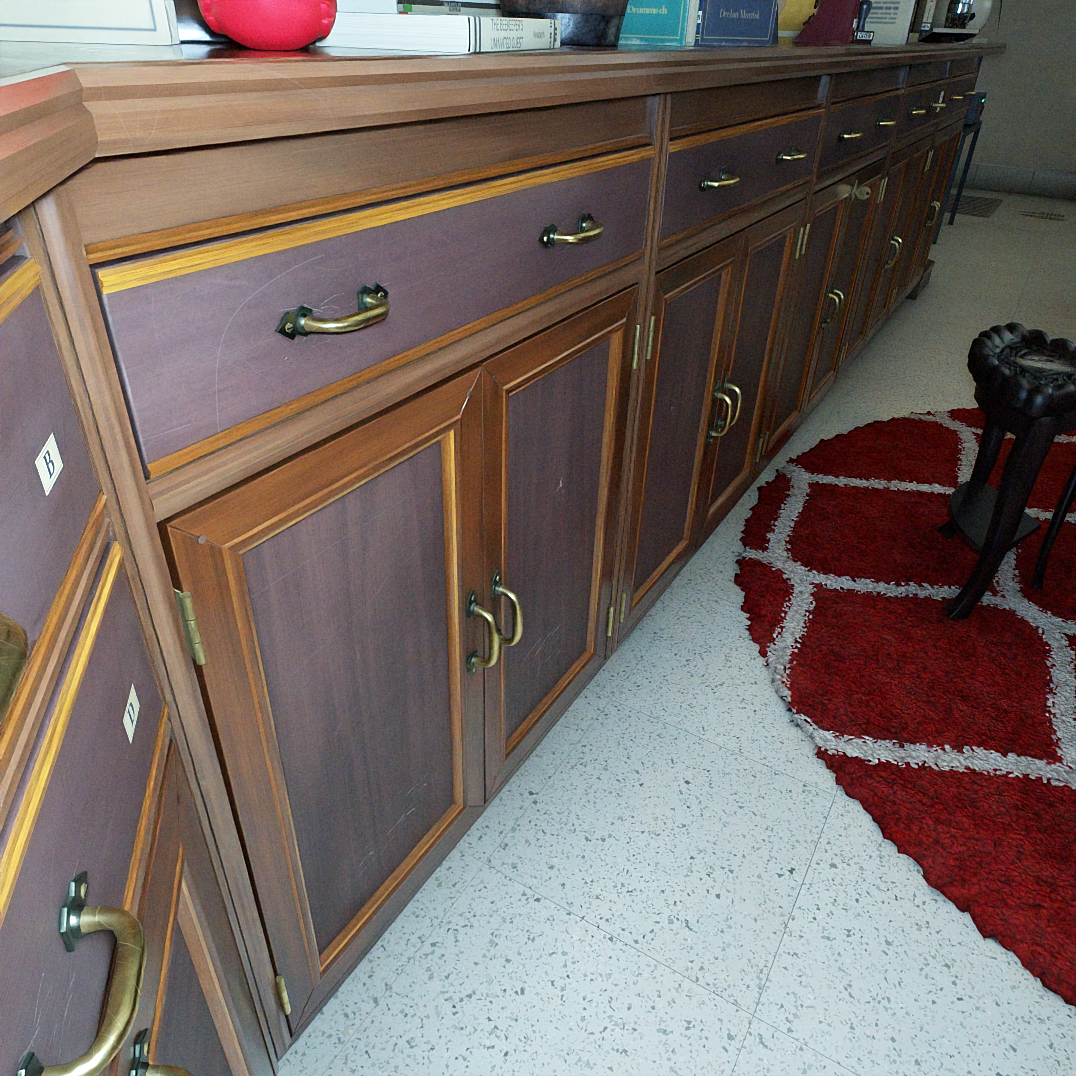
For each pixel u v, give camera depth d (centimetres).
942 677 127.2
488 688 85.2
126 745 38.1
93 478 37.4
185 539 45.2
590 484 94.4
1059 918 93.3
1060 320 294.1
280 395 48.0
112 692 36.9
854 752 113.4
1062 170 514.0
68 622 32.5
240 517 48.2
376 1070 78.4
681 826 103.4
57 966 27.9
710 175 95.3
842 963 88.8
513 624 80.2
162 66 32.9
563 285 73.0
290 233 44.9
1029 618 141.2
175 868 44.4
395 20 50.0
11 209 22.3
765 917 93.1
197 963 49.4
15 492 28.6
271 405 47.7
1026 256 378.5
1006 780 110.0
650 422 102.7
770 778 110.4
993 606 143.6
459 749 84.0
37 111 25.3
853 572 151.4
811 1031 82.7
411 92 44.8
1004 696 124.2
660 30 85.2
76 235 35.1
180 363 41.5
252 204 43.1
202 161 39.9
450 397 63.2
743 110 99.8
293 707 59.3
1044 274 350.7
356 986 85.1
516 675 92.6
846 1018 83.9
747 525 165.4
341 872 72.3
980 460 153.8
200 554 46.5
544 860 98.6
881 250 216.7
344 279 49.7
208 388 43.5
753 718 119.9
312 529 55.3
